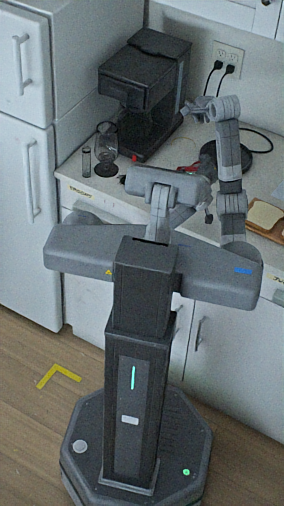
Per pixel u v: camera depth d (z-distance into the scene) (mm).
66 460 2400
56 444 2705
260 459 2690
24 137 2334
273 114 2554
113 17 2350
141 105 2280
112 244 1787
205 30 2491
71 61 2232
